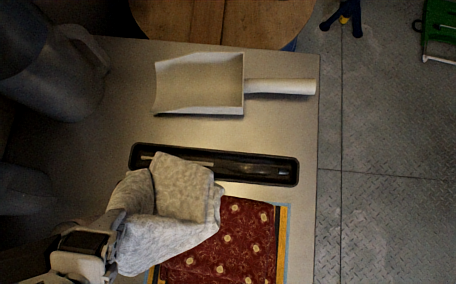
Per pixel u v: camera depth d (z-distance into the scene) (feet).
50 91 1.784
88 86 1.791
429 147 4.506
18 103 1.746
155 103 1.727
